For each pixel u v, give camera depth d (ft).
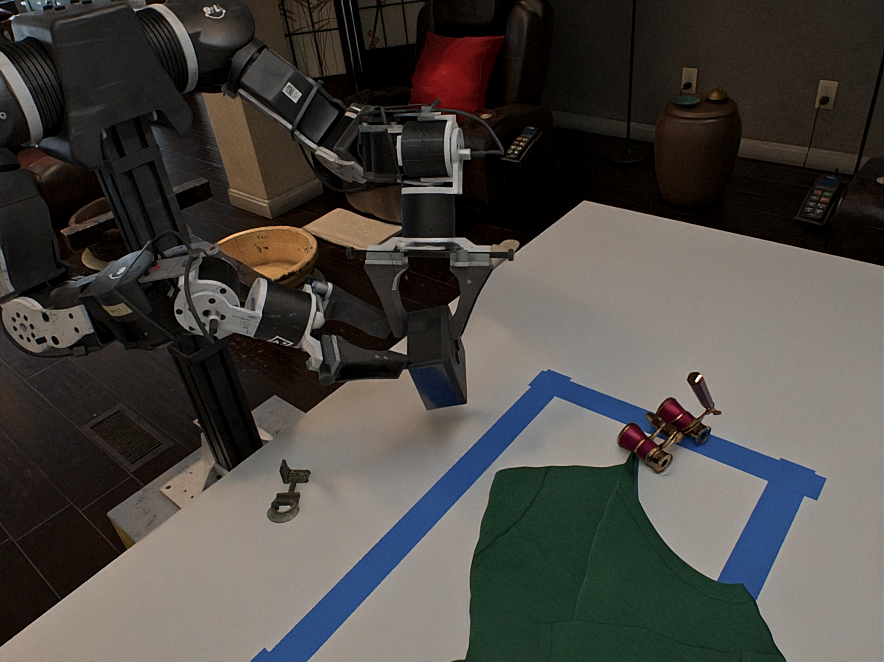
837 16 8.813
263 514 2.438
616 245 3.721
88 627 2.138
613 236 3.806
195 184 10.095
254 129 9.833
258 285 2.125
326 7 10.145
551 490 2.371
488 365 2.991
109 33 2.373
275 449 2.705
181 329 2.183
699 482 2.342
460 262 2.270
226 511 2.468
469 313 2.406
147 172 2.712
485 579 2.066
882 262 6.253
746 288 3.254
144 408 7.028
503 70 9.697
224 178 12.131
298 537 2.337
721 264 3.450
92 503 6.011
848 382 2.659
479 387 2.877
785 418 2.541
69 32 2.278
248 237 8.907
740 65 9.881
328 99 2.904
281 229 8.875
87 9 2.337
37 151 11.297
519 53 9.468
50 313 2.206
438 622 2.024
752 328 3.000
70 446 6.667
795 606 1.943
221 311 2.010
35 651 2.090
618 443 2.470
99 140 2.457
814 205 6.729
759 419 2.551
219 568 2.268
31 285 2.284
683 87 10.391
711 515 2.226
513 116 9.011
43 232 2.350
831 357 2.789
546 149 9.752
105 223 9.374
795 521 2.173
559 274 3.541
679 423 2.494
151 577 2.268
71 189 10.664
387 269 2.375
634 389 2.762
